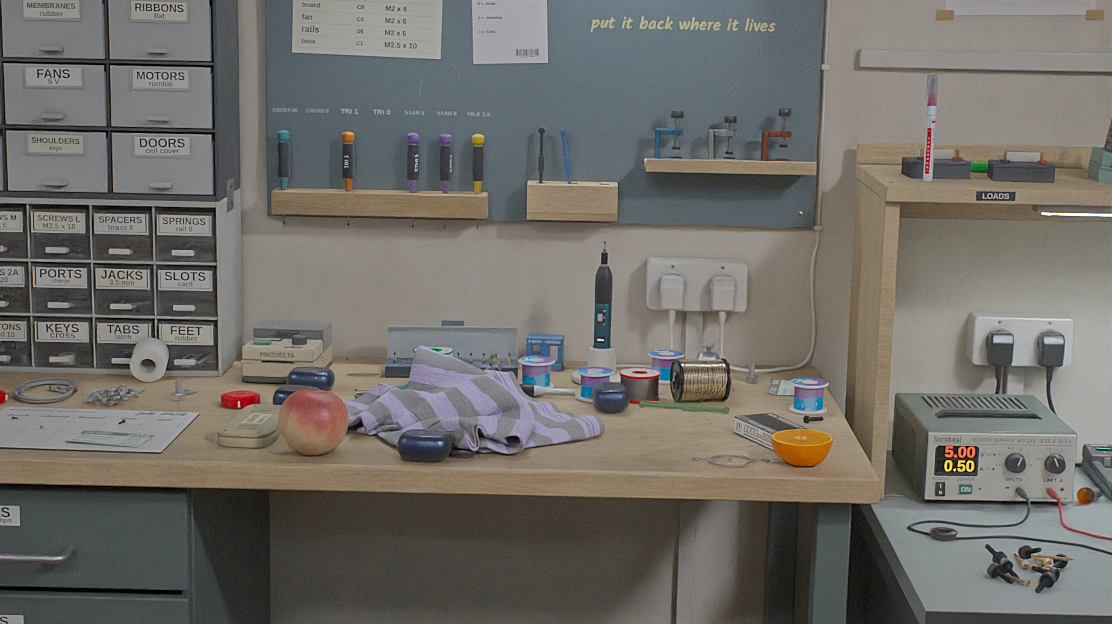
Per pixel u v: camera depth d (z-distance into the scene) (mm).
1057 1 2576
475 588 2757
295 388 2338
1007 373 2669
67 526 2154
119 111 2468
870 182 2467
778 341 2677
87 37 2450
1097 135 2612
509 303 2674
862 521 2528
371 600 2764
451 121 2607
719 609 2756
